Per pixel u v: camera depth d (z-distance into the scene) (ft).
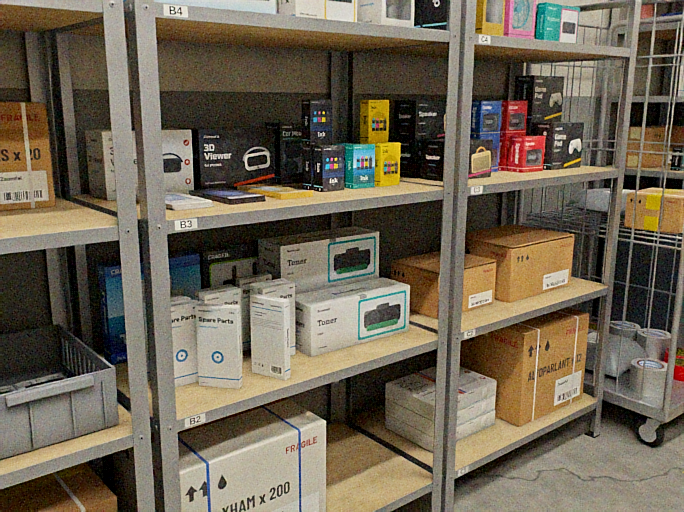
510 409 7.319
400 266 6.738
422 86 7.397
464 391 6.923
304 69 6.390
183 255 5.533
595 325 9.844
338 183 5.481
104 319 5.286
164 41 5.423
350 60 6.554
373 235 6.192
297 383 4.977
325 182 5.392
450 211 5.697
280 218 4.623
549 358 7.387
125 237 3.945
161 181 4.025
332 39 5.259
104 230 3.868
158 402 4.280
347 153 5.596
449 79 5.411
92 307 5.501
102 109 5.275
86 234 3.808
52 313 5.249
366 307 5.752
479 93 8.002
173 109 5.640
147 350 4.941
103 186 4.907
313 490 5.433
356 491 6.055
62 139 5.032
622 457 7.562
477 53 6.726
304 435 5.270
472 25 5.469
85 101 5.185
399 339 5.897
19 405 3.902
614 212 7.516
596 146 9.789
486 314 6.602
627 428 8.234
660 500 6.754
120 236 3.925
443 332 5.916
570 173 6.894
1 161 4.363
